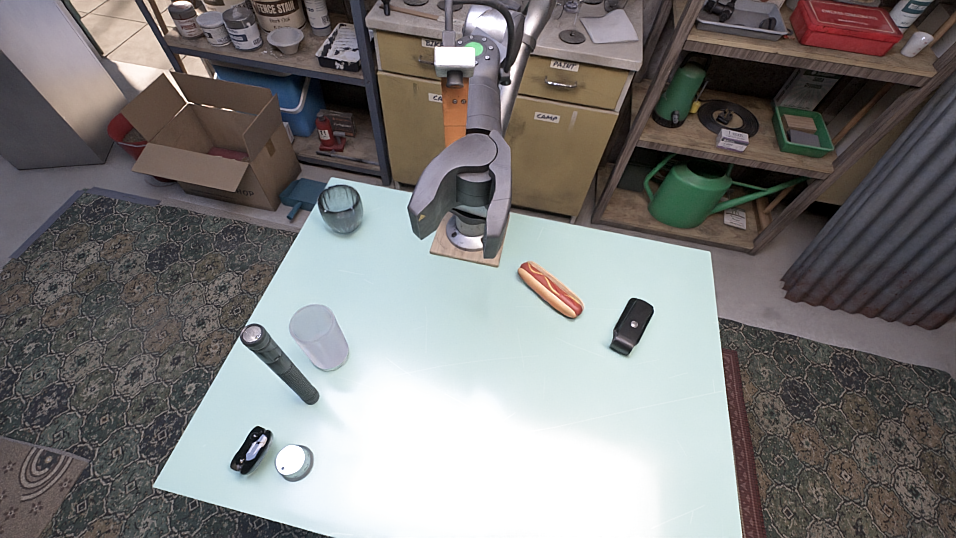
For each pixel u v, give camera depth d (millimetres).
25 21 1680
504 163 439
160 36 1610
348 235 856
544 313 776
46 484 1284
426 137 1676
